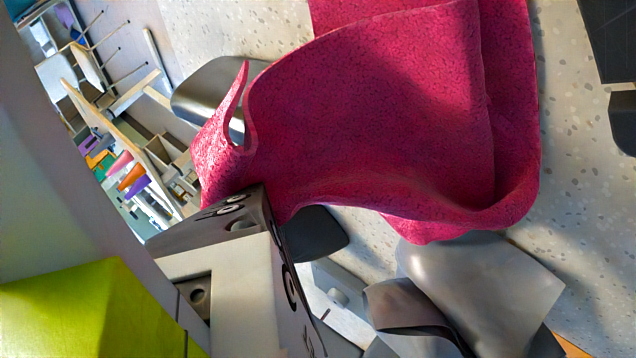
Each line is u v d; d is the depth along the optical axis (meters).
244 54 0.218
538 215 0.158
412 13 0.109
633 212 0.119
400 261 0.210
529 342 0.172
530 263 0.175
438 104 0.128
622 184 0.116
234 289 0.054
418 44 0.115
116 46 3.244
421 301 0.189
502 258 0.183
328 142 0.142
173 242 0.071
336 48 0.127
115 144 2.139
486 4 0.106
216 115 0.148
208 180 0.114
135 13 2.465
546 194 0.146
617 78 0.077
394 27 0.116
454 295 0.186
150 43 2.552
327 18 0.132
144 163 1.835
